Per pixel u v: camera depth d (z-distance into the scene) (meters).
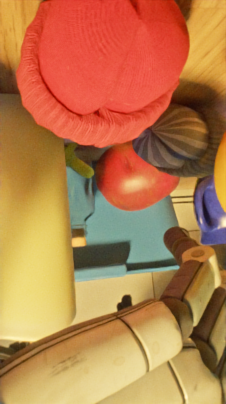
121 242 0.477
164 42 0.139
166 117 0.282
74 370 0.124
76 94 0.143
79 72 0.137
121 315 0.137
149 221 0.491
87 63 0.135
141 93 0.150
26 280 0.245
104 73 0.136
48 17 0.139
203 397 0.141
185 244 0.181
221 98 0.303
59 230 0.263
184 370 0.139
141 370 0.132
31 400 0.119
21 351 0.130
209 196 0.618
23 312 0.242
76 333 0.132
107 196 0.399
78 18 0.132
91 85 0.139
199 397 0.140
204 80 0.263
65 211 0.273
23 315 0.242
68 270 0.268
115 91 0.152
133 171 0.375
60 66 0.139
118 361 0.128
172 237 0.195
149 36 0.137
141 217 0.490
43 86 0.152
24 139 0.254
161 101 0.172
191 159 0.306
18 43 0.194
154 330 0.133
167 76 0.145
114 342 0.129
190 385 0.138
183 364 0.140
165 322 0.135
